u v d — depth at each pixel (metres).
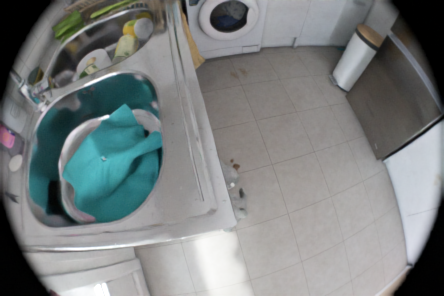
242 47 1.654
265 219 1.124
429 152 0.730
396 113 0.906
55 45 0.503
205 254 1.045
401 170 1.022
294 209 1.143
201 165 0.322
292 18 1.344
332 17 1.339
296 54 1.673
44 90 0.346
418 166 0.844
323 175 1.223
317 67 1.614
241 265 1.017
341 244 1.035
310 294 0.914
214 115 1.395
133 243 0.267
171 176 0.315
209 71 1.561
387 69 0.872
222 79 1.525
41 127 0.382
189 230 0.279
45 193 0.364
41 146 0.386
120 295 0.677
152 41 0.451
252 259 1.031
